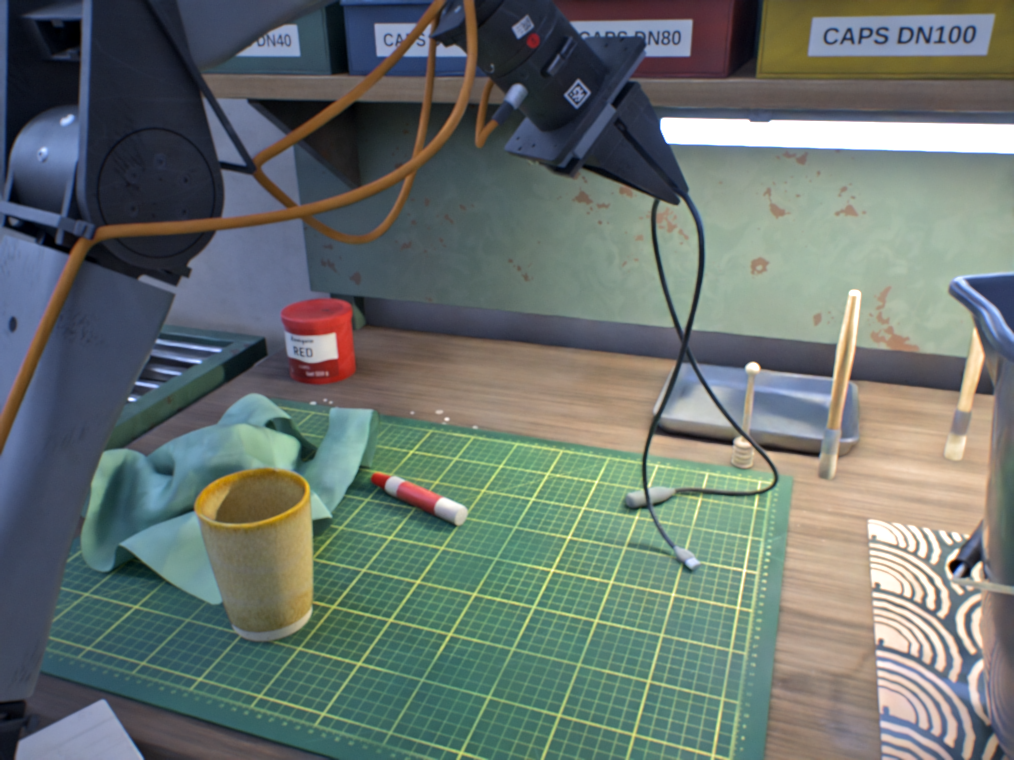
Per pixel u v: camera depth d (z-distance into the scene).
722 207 0.982
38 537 0.365
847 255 0.956
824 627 0.648
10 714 0.380
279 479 0.659
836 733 0.556
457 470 0.868
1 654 0.365
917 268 0.936
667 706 0.576
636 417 0.974
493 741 0.552
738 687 0.590
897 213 0.921
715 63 0.701
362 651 0.631
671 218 1.007
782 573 0.704
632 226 1.027
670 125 0.761
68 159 0.345
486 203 1.080
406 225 1.131
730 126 0.744
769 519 0.776
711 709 0.573
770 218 0.968
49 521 0.367
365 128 1.096
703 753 0.540
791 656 0.620
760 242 0.983
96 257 0.357
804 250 0.969
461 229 1.106
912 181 0.904
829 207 0.942
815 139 0.725
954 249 0.916
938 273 0.931
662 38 0.707
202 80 0.362
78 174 0.340
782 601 0.676
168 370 1.109
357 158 1.114
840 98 0.674
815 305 0.990
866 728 0.559
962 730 0.555
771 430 0.884
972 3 0.627
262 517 0.671
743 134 0.743
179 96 0.360
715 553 0.731
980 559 0.551
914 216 0.917
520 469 0.867
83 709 0.551
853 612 0.663
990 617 0.504
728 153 0.956
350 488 0.841
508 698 0.586
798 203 0.952
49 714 0.588
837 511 0.790
